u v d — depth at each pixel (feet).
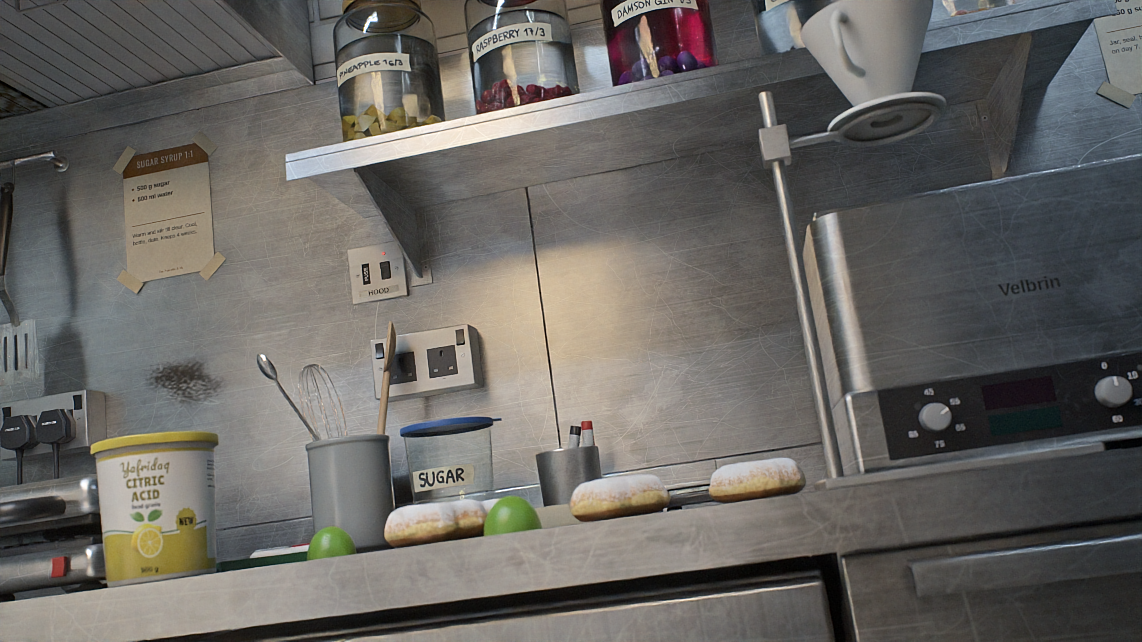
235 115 5.190
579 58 4.887
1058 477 2.353
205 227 5.103
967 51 3.948
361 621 3.008
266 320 4.954
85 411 4.887
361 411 4.778
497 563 2.564
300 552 3.480
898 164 4.507
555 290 4.704
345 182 4.434
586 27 4.908
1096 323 2.926
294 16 5.022
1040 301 2.966
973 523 2.370
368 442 4.276
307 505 4.746
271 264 5.003
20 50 4.671
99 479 2.956
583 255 4.708
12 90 5.006
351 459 4.225
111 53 4.806
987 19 3.692
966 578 2.340
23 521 3.264
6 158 5.409
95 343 5.110
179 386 4.980
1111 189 2.984
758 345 4.483
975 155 4.451
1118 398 2.825
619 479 2.806
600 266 4.683
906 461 2.958
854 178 4.533
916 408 2.975
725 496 3.022
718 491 3.036
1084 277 2.955
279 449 4.822
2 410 4.961
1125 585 2.376
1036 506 2.351
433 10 5.101
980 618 2.422
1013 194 3.034
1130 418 2.861
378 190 4.396
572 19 4.962
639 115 4.137
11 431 4.849
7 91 5.009
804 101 4.227
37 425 4.829
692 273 4.596
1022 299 2.976
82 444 4.859
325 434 4.792
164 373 5.008
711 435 4.452
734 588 2.540
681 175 4.687
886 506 2.413
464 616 2.790
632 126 4.243
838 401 3.247
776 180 2.874
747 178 4.626
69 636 2.749
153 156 5.233
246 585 2.679
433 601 2.578
